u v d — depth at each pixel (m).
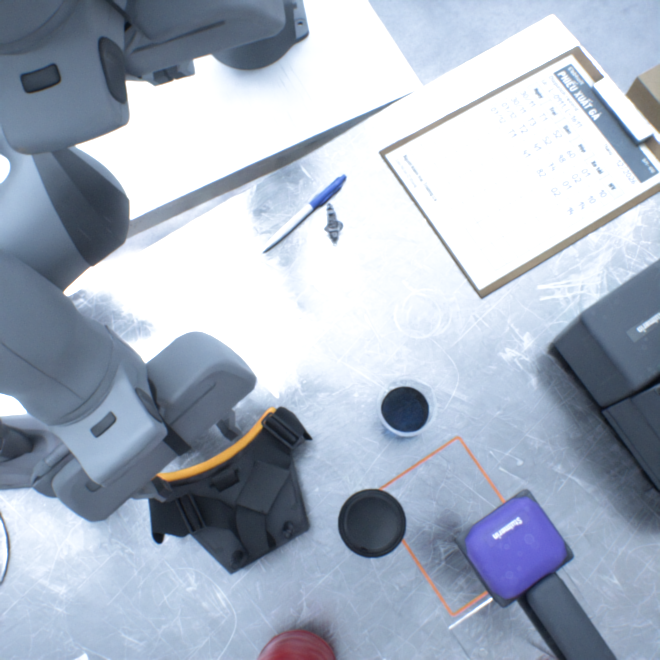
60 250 0.550
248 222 0.898
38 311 0.485
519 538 0.565
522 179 0.904
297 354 0.852
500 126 0.925
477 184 0.903
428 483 0.809
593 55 1.952
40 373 0.497
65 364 0.511
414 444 0.821
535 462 0.814
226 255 0.886
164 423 0.606
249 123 1.092
